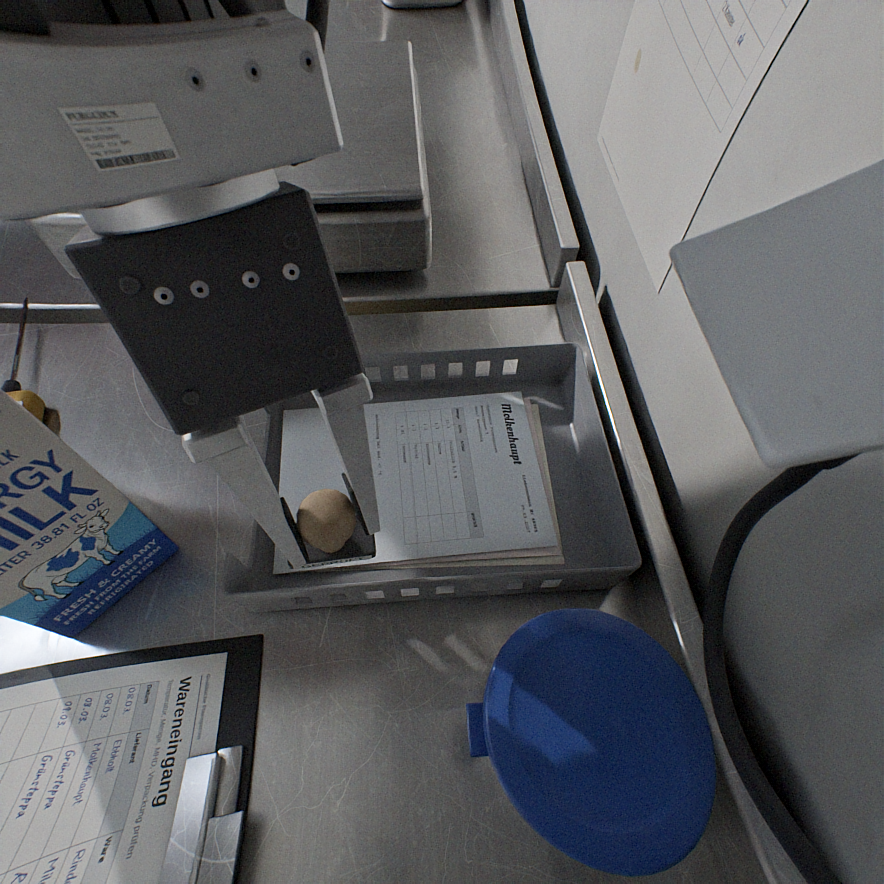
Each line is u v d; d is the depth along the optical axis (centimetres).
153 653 37.2
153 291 19.5
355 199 49.2
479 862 31.6
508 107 74.7
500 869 31.5
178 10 16.0
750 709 33.4
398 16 87.4
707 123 34.3
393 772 33.7
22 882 32.0
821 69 26.9
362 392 24.9
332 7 88.4
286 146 14.6
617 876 31.5
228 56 13.2
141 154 13.5
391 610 38.8
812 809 30.1
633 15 45.1
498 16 79.6
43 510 30.4
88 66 12.6
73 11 15.1
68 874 31.9
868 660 25.0
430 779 33.5
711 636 22.5
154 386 21.0
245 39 13.2
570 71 60.2
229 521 42.6
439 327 53.6
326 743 34.5
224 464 24.5
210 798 32.1
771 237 13.2
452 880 31.3
